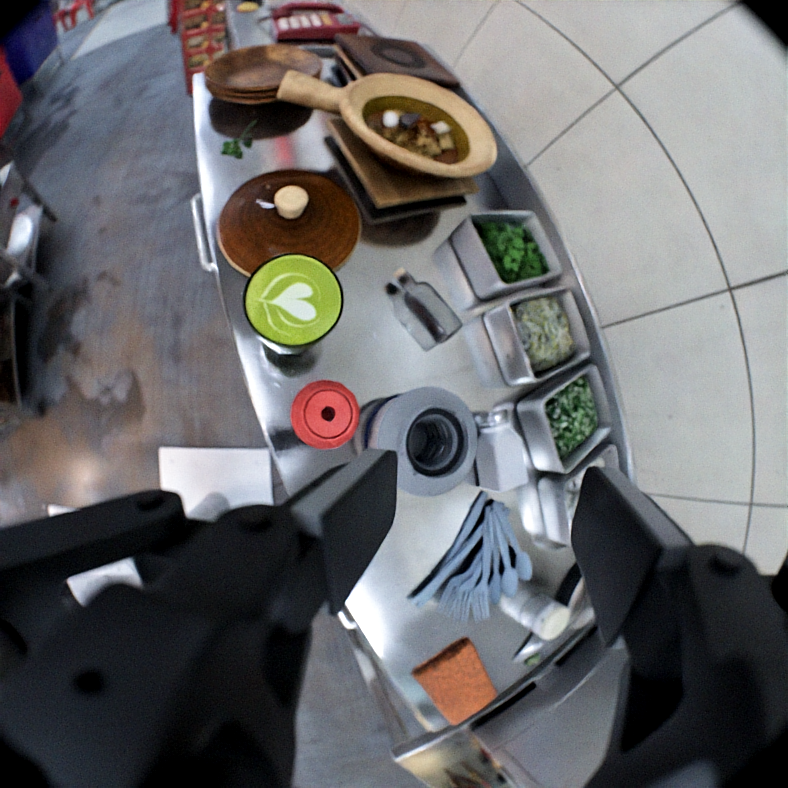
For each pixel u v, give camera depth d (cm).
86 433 84.4
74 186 81.0
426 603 33.9
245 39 33.9
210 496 94.2
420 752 32.0
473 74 36.7
